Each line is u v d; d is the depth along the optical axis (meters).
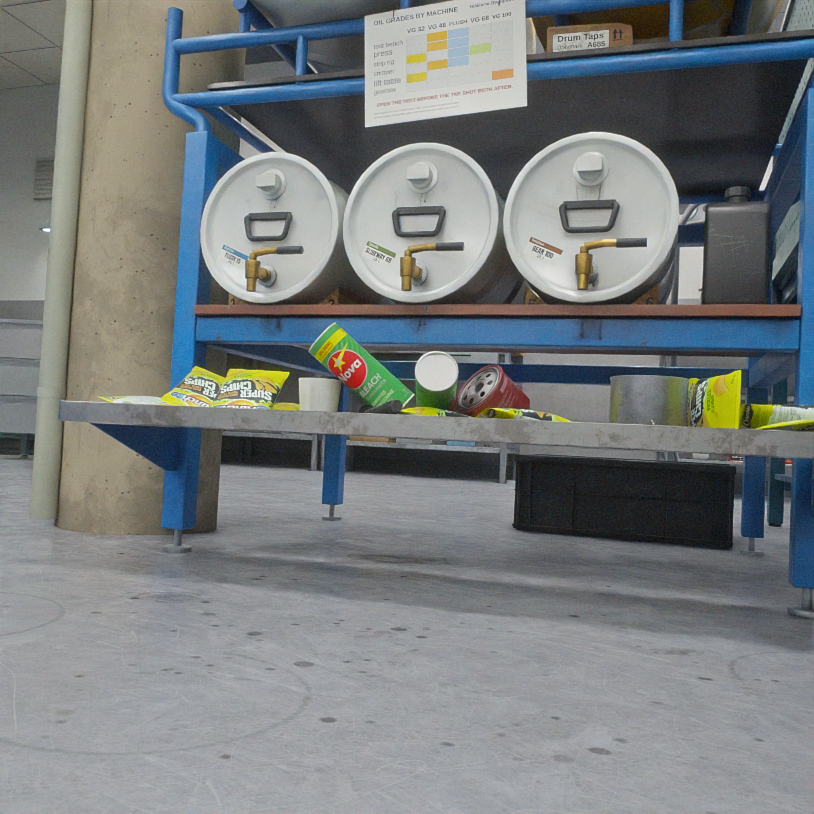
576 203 1.381
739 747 0.682
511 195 1.411
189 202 1.625
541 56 1.442
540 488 2.339
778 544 2.321
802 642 1.087
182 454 1.598
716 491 2.168
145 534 1.828
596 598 1.335
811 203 1.288
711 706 0.790
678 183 2.067
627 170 1.367
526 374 2.213
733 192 1.367
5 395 4.888
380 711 0.727
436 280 1.456
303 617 1.087
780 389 2.941
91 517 1.819
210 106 1.653
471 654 0.940
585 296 1.365
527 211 1.414
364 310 1.489
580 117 1.687
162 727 0.661
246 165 1.570
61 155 1.884
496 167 2.019
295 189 1.548
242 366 6.427
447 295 1.440
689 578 1.601
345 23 1.557
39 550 1.534
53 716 0.672
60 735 0.632
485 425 1.139
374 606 1.182
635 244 1.294
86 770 0.571
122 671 0.806
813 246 1.283
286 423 1.229
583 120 1.702
